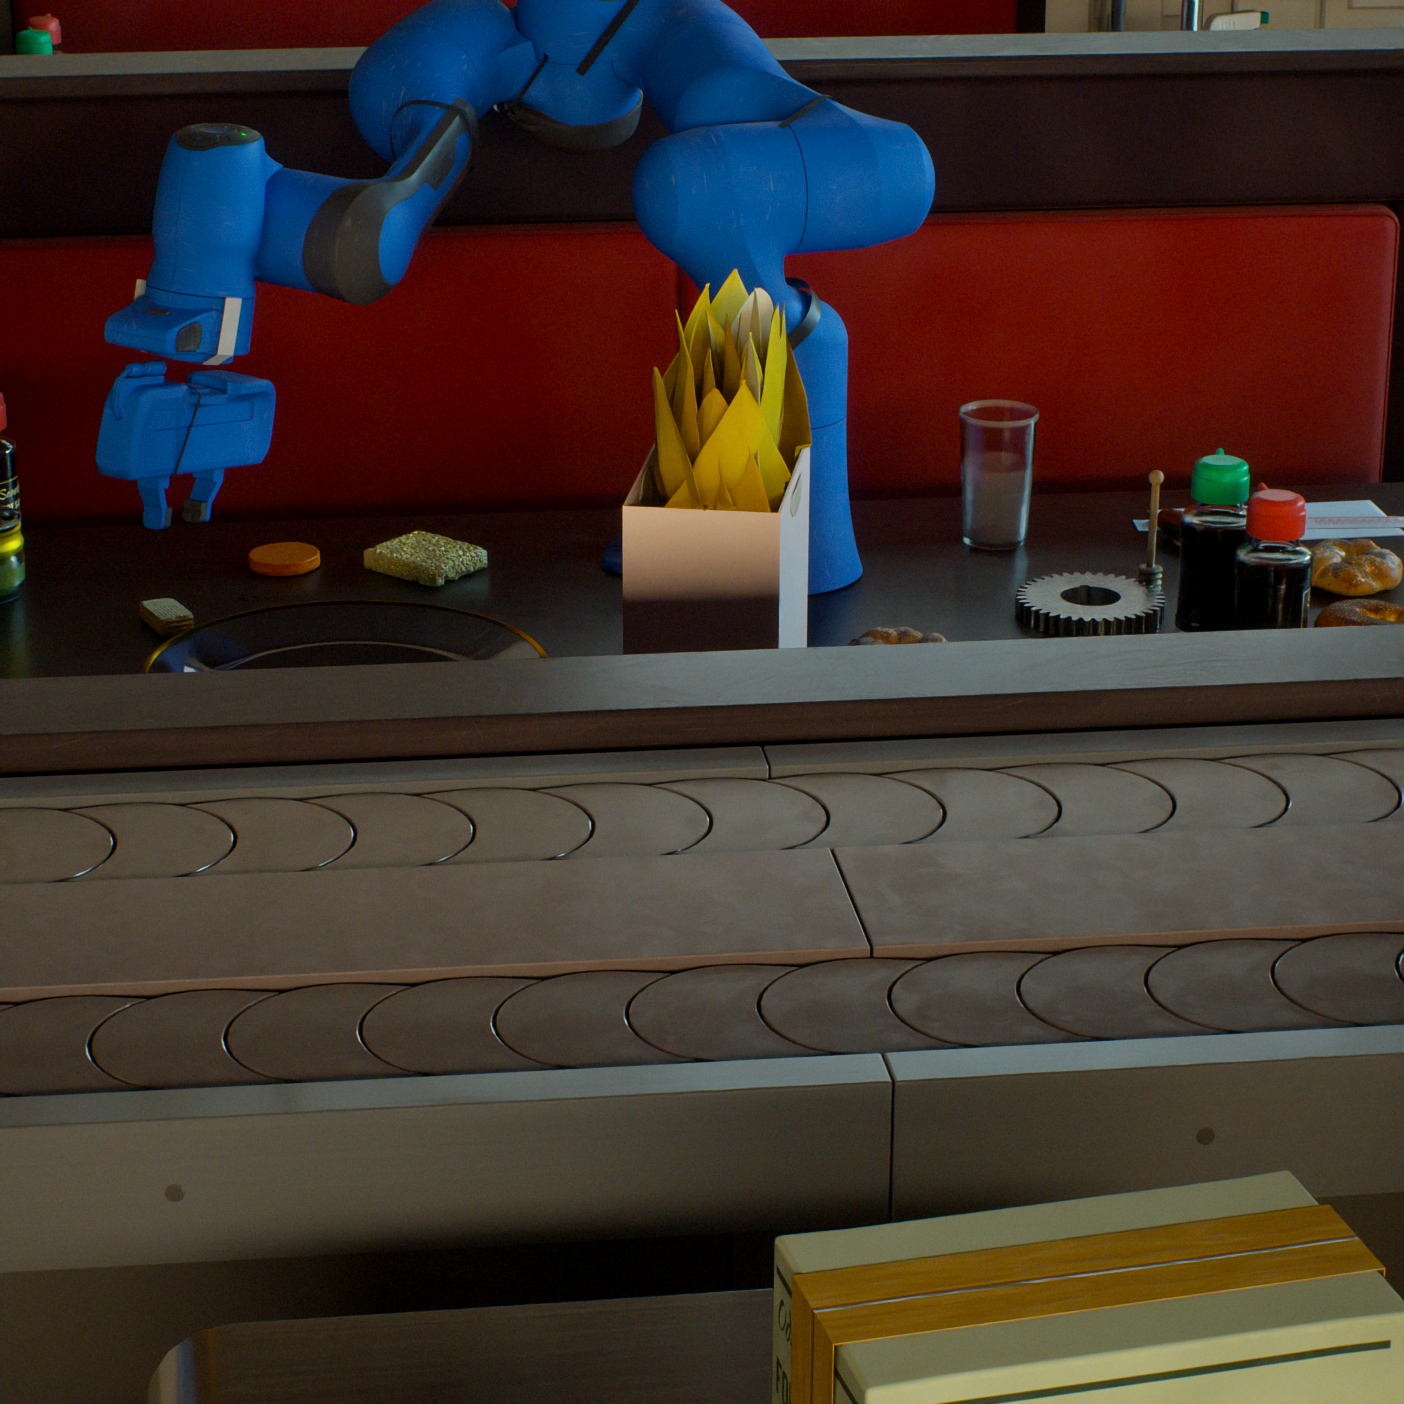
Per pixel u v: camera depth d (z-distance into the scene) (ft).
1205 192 12.262
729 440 8.861
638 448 12.208
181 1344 4.772
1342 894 5.965
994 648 6.865
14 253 11.766
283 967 5.694
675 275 12.037
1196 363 12.341
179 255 9.824
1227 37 12.326
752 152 10.019
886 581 10.531
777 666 6.772
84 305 11.816
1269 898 5.949
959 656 6.825
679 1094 5.310
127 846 6.158
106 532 10.908
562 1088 5.321
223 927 5.829
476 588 10.461
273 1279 5.379
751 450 8.880
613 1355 4.710
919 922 5.859
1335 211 12.279
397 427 12.081
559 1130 5.305
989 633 10.136
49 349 11.846
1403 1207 5.573
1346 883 6.006
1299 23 18.775
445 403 12.073
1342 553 10.552
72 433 11.952
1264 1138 5.454
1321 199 12.328
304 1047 5.468
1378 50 12.165
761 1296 4.849
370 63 10.549
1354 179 12.309
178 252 9.822
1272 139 12.225
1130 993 5.651
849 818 6.283
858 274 12.098
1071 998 5.635
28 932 5.807
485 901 5.927
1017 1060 5.410
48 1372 5.388
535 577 10.550
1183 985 5.678
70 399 11.912
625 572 9.030
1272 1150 5.463
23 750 6.436
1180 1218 4.402
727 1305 4.828
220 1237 5.299
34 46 15.424
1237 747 6.565
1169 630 10.164
